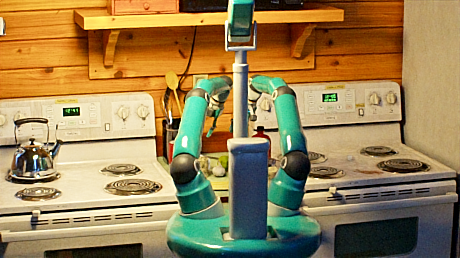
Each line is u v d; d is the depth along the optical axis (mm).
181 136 3429
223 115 4551
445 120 4304
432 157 4450
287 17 4159
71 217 3720
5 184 3978
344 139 4622
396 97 4658
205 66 4454
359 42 4663
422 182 4148
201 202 3364
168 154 4314
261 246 3129
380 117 4642
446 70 4264
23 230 3677
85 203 3738
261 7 4101
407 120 4686
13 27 4192
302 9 4220
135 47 4344
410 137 4665
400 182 4147
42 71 4271
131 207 3800
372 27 4671
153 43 4363
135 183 3967
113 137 4295
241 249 3117
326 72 4649
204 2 4028
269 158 4064
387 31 4692
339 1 4594
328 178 4071
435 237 4205
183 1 4010
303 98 4528
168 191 3891
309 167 3416
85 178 4079
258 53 4511
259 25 4483
